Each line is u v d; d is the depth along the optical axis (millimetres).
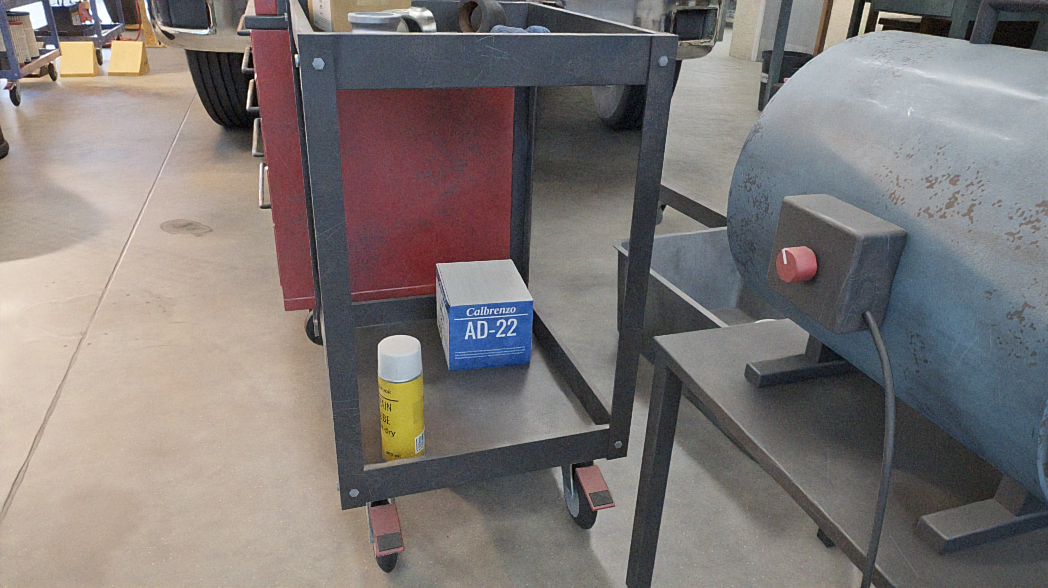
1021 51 618
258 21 1321
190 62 3163
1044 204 480
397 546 1010
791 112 715
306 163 1333
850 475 687
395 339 1055
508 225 1663
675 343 909
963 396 538
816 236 591
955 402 551
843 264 565
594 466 1161
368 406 1239
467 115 1523
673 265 1856
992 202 510
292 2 1115
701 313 1436
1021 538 620
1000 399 503
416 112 1487
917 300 556
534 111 1398
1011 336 485
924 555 597
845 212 592
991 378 505
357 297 1620
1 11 3710
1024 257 480
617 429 1118
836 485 673
